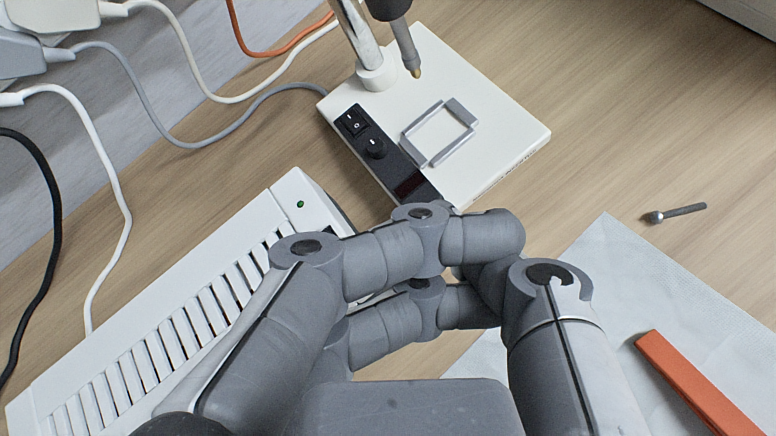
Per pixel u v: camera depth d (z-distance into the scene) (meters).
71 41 0.347
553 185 0.308
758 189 0.267
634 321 0.263
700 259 0.264
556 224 0.298
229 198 0.395
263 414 0.060
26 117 0.368
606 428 0.062
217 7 0.395
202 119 0.442
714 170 0.279
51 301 0.419
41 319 0.415
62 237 0.402
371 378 0.300
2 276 0.453
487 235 0.109
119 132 0.427
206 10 0.391
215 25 0.406
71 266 0.427
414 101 0.347
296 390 0.069
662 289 0.264
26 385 0.392
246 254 0.281
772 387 0.233
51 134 0.391
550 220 0.300
